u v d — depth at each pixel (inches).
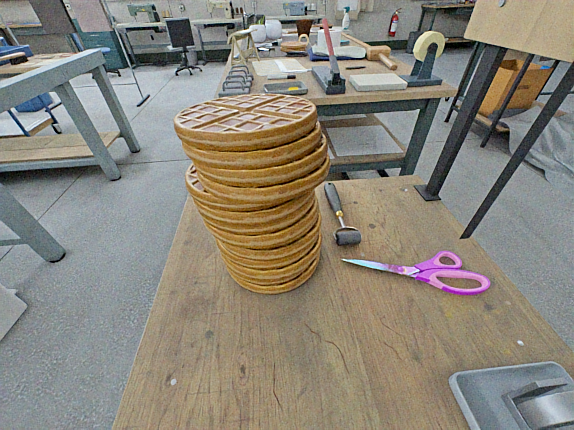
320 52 57.07
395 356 13.37
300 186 10.86
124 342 46.84
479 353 13.35
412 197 23.22
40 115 138.97
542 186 77.88
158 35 221.77
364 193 23.89
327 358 13.40
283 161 10.42
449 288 15.82
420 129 45.54
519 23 13.56
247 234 12.46
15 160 82.13
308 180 11.03
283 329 14.61
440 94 40.25
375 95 39.44
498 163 88.37
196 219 21.90
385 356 13.38
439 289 16.20
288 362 13.31
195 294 16.47
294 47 65.68
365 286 16.52
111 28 128.85
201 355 13.70
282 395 12.24
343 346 13.82
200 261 18.47
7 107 50.95
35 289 55.97
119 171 88.83
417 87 41.19
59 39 217.50
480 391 12.02
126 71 212.13
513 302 15.39
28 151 86.46
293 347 13.86
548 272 55.14
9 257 63.15
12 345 47.06
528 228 65.00
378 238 19.61
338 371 12.93
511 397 11.23
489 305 15.30
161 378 12.94
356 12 213.30
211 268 17.98
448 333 14.16
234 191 10.60
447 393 12.10
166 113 135.22
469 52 225.98
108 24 125.91
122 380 42.23
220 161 10.13
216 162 10.21
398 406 11.78
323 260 18.20
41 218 73.95
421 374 12.72
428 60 39.84
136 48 216.58
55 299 53.96
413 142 47.85
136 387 12.68
